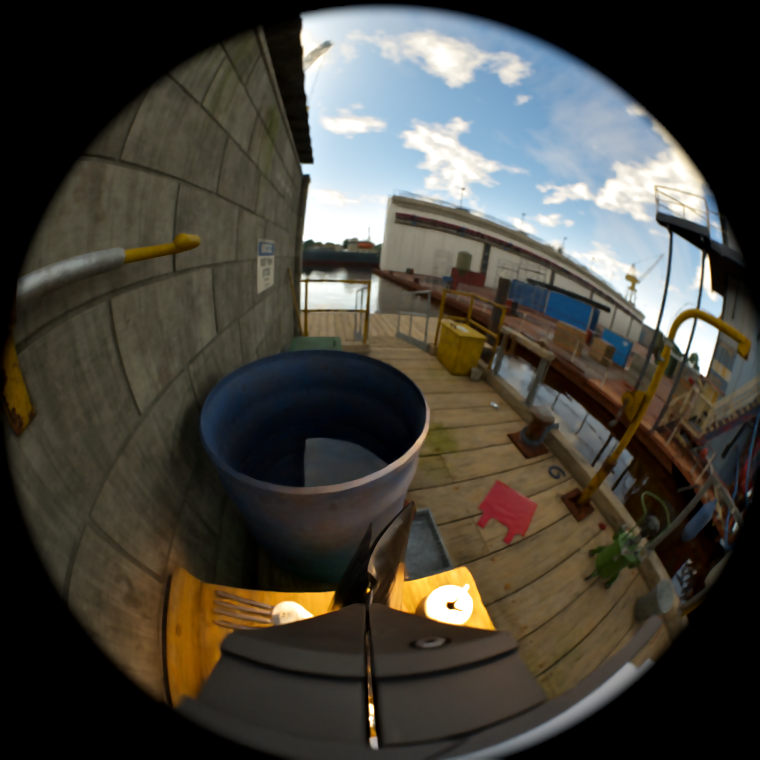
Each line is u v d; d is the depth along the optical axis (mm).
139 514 224
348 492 364
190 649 133
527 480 1731
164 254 240
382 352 3739
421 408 617
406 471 488
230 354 783
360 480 371
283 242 1544
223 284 648
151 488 282
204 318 549
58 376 85
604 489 1386
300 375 822
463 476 1763
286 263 1800
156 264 280
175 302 385
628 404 1037
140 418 285
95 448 154
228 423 616
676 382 2924
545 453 2026
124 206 128
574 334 8614
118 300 197
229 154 380
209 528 486
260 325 1198
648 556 681
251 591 318
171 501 340
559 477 1746
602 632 444
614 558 719
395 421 788
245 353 966
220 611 248
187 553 337
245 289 885
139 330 271
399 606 158
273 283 1399
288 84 410
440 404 2637
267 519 398
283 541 453
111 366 202
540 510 1451
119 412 222
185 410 461
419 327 6626
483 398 2853
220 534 539
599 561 854
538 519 1381
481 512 1471
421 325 6850
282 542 459
